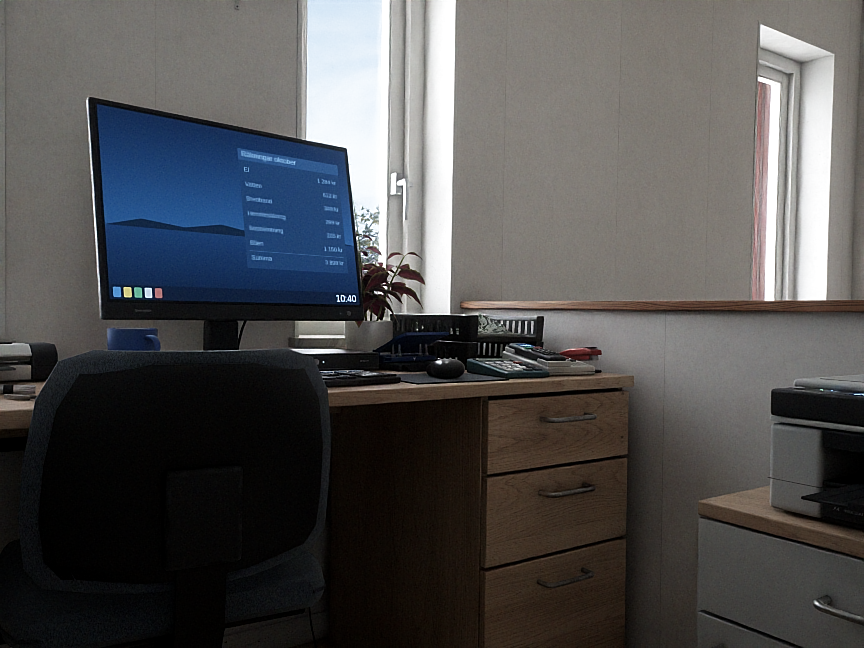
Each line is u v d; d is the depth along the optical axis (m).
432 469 1.631
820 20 3.464
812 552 0.995
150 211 1.453
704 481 1.635
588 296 2.625
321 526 1.191
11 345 1.364
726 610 1.094
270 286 1.602
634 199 2.753
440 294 2.306
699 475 1.645
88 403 0.963
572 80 2.552
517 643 1.546
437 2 2.323
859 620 0.912
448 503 1.585
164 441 0.989
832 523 1.021
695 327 1.653
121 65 1.712
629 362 1.796
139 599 1.071
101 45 1.687
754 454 1.543
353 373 1.441
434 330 1.934
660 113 2.826
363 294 1.901
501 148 2.376
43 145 1.625
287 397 1.077
